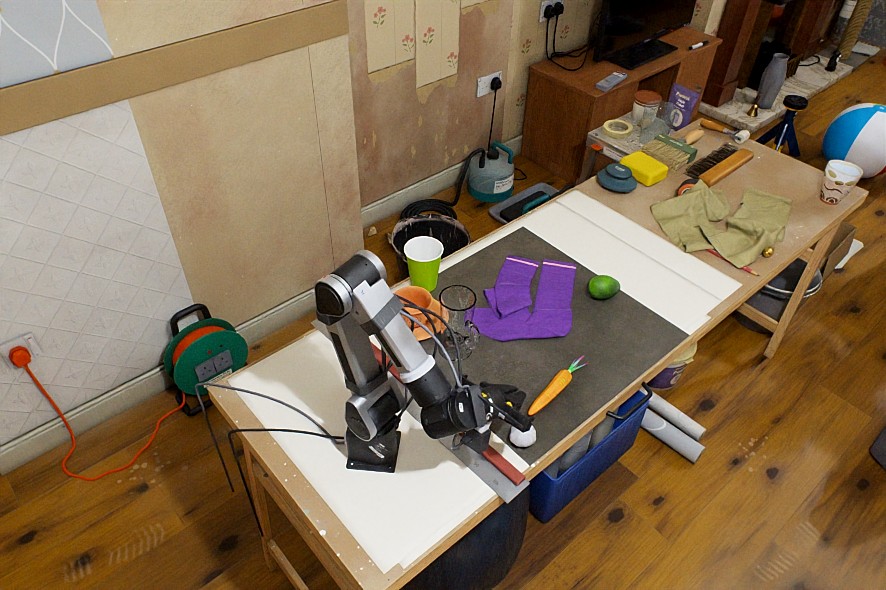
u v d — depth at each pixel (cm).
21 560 183.6
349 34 239.8
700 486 205.5
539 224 178.2
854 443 218.5
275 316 244.7
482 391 109.0
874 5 453.4
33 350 188.4
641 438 217.9
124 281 197.2
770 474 209.2
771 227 174.3
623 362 142.8
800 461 213.0
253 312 238.9
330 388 136.0
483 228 297.9
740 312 244.9
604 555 188.7
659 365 143.6
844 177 180.5
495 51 295.1
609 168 188.5
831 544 192.7
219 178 200.3
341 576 132.2
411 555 110.9
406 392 116.9
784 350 248.1
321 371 139.3
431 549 111.8
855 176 179.5
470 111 305.1
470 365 141.1
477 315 151.8
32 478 202.0
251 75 189.4
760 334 253.9
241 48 181.9
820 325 258.2
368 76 255.5
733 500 202.3
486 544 162.2
